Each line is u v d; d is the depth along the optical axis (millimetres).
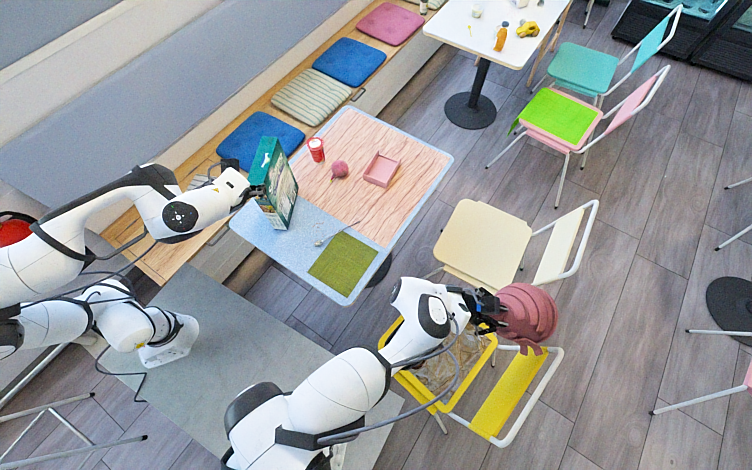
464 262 1498
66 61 1214
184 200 680
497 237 1552
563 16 2575
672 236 2053
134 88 1400
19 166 1210
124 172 1526
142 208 716
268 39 1830
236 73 1764
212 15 1526
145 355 1178
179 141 1718
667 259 1985
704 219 2104
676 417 1611
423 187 1350
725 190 2201
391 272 1971
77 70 1253
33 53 1127
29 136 1198
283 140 1809
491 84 2697
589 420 1610
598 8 3153
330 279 1176
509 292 978
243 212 1310
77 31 1191
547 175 2277
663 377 1692
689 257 1988
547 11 1892
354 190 1348
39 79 1177
